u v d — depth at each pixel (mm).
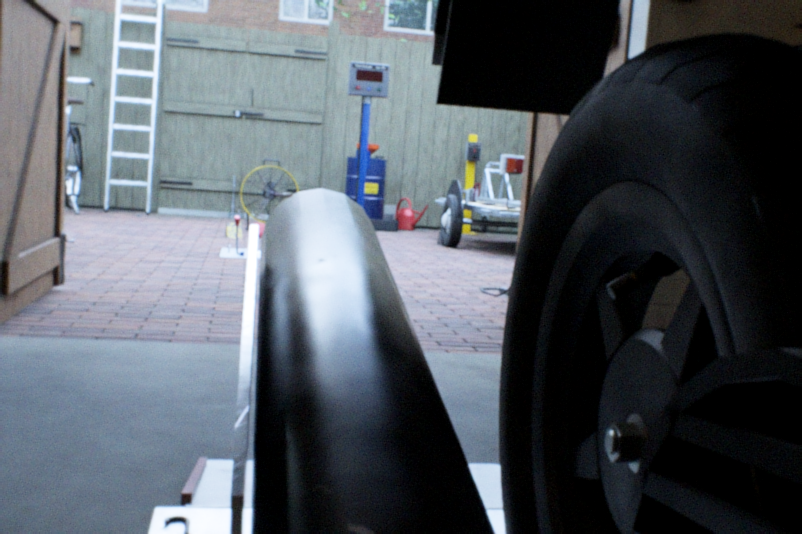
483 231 8238
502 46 734
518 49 737
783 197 320
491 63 740
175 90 8245
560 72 751
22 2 2679
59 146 3326
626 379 498
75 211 7440
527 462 613
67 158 7449
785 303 309
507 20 725
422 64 8625
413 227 8480
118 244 5286
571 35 737
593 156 492
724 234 345
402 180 8727
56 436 1688
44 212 3155
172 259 4719
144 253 4911
